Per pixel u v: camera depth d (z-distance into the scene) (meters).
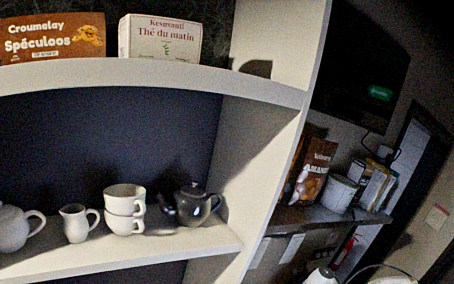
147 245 0.602
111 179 0.667
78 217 0.554
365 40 0.351
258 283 1.244
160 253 0.580
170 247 0.597
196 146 0.639
